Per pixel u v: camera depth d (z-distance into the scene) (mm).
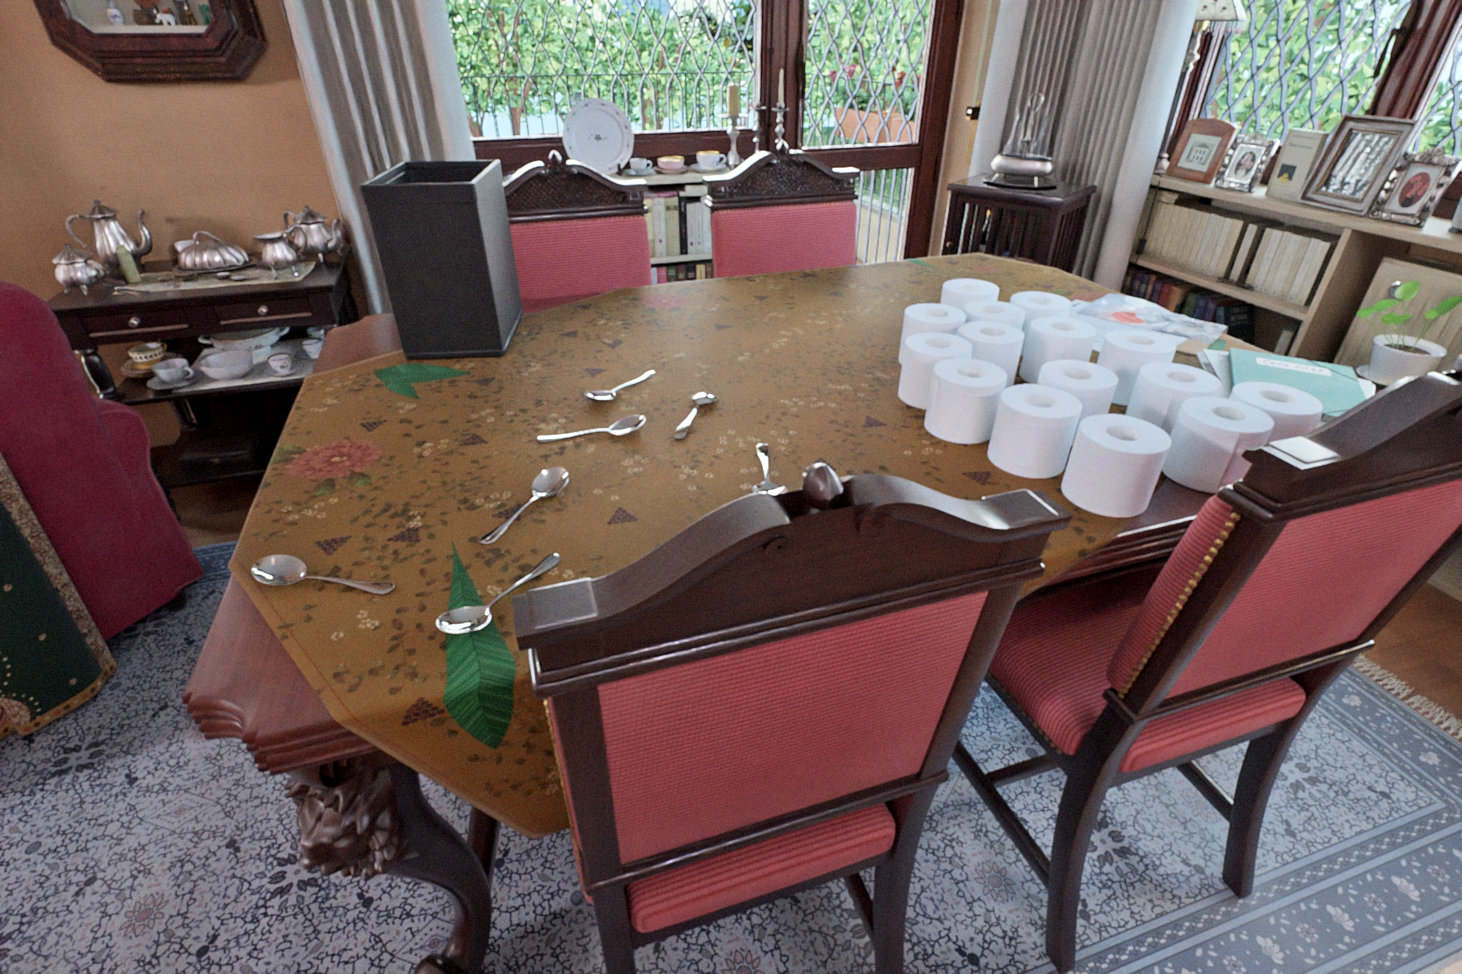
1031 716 1129
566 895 1312
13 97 2001
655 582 509
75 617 1638
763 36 2744
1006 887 1323
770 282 1868
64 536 1625
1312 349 2296
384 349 1488
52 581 1580
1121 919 1275
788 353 1462
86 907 1296
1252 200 2322
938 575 608
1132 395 1158
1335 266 2135
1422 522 846
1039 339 1293
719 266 2022
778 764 722
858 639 631
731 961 1219
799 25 2747
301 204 2341
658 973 1204
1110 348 1244
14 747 1584
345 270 2411
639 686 575
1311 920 1273
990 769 1533
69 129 2072
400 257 1326
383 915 1283
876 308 1695
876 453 1118
